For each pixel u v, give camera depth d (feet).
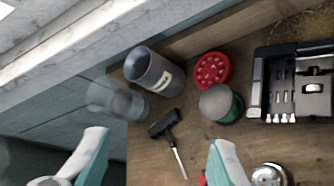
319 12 1.798
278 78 1.779
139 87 2.496
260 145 1.763
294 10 1.853
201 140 2.003
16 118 3.280
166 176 2.078
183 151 2.059
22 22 2.117
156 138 2.208
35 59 2.096
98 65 2.426
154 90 2.136
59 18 2.073
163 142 2.181
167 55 2.218
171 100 2.256
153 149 2.215
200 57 2.219
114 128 3.647
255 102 1.741
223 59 2.038
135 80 1.995
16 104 2.841
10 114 3.179
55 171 4.219
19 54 2.268
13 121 3.349
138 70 2.204
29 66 2.116
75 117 3.286
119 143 4.174
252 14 1.866
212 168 0.586
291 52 1.702
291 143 1.666
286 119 1.677
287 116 1.680
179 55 2.226
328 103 1.509
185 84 2.224
